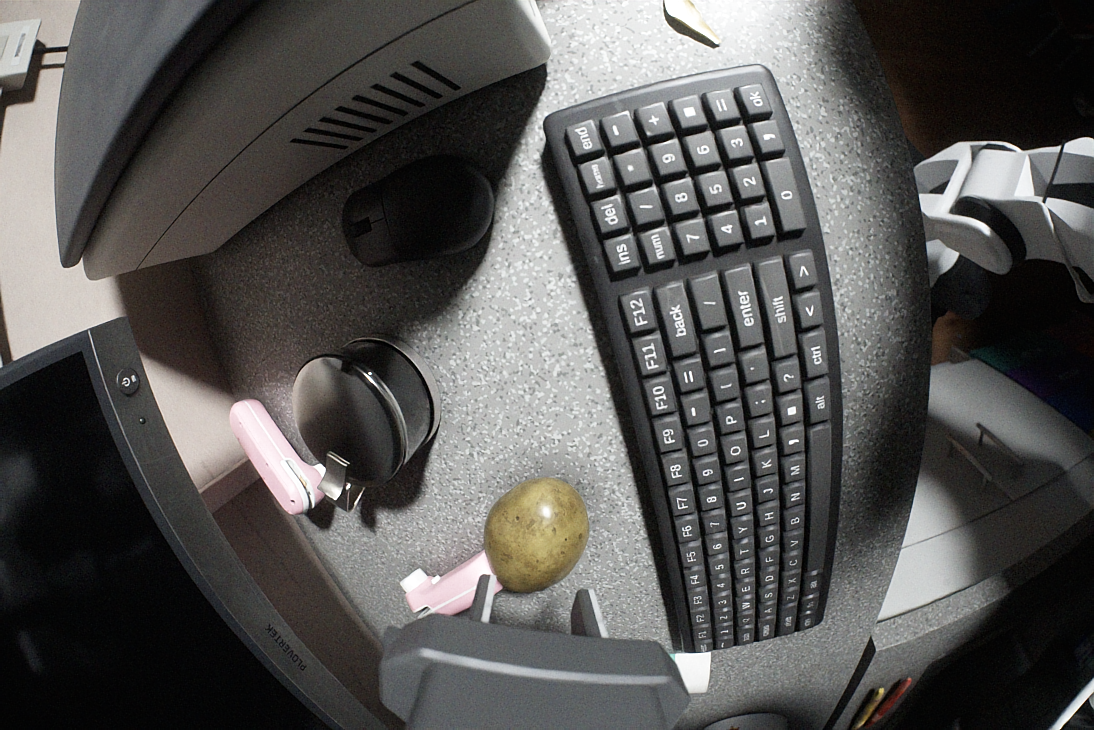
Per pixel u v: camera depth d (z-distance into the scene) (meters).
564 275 0.244
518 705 0.102
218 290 0.327
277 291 0.305
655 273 0.212
